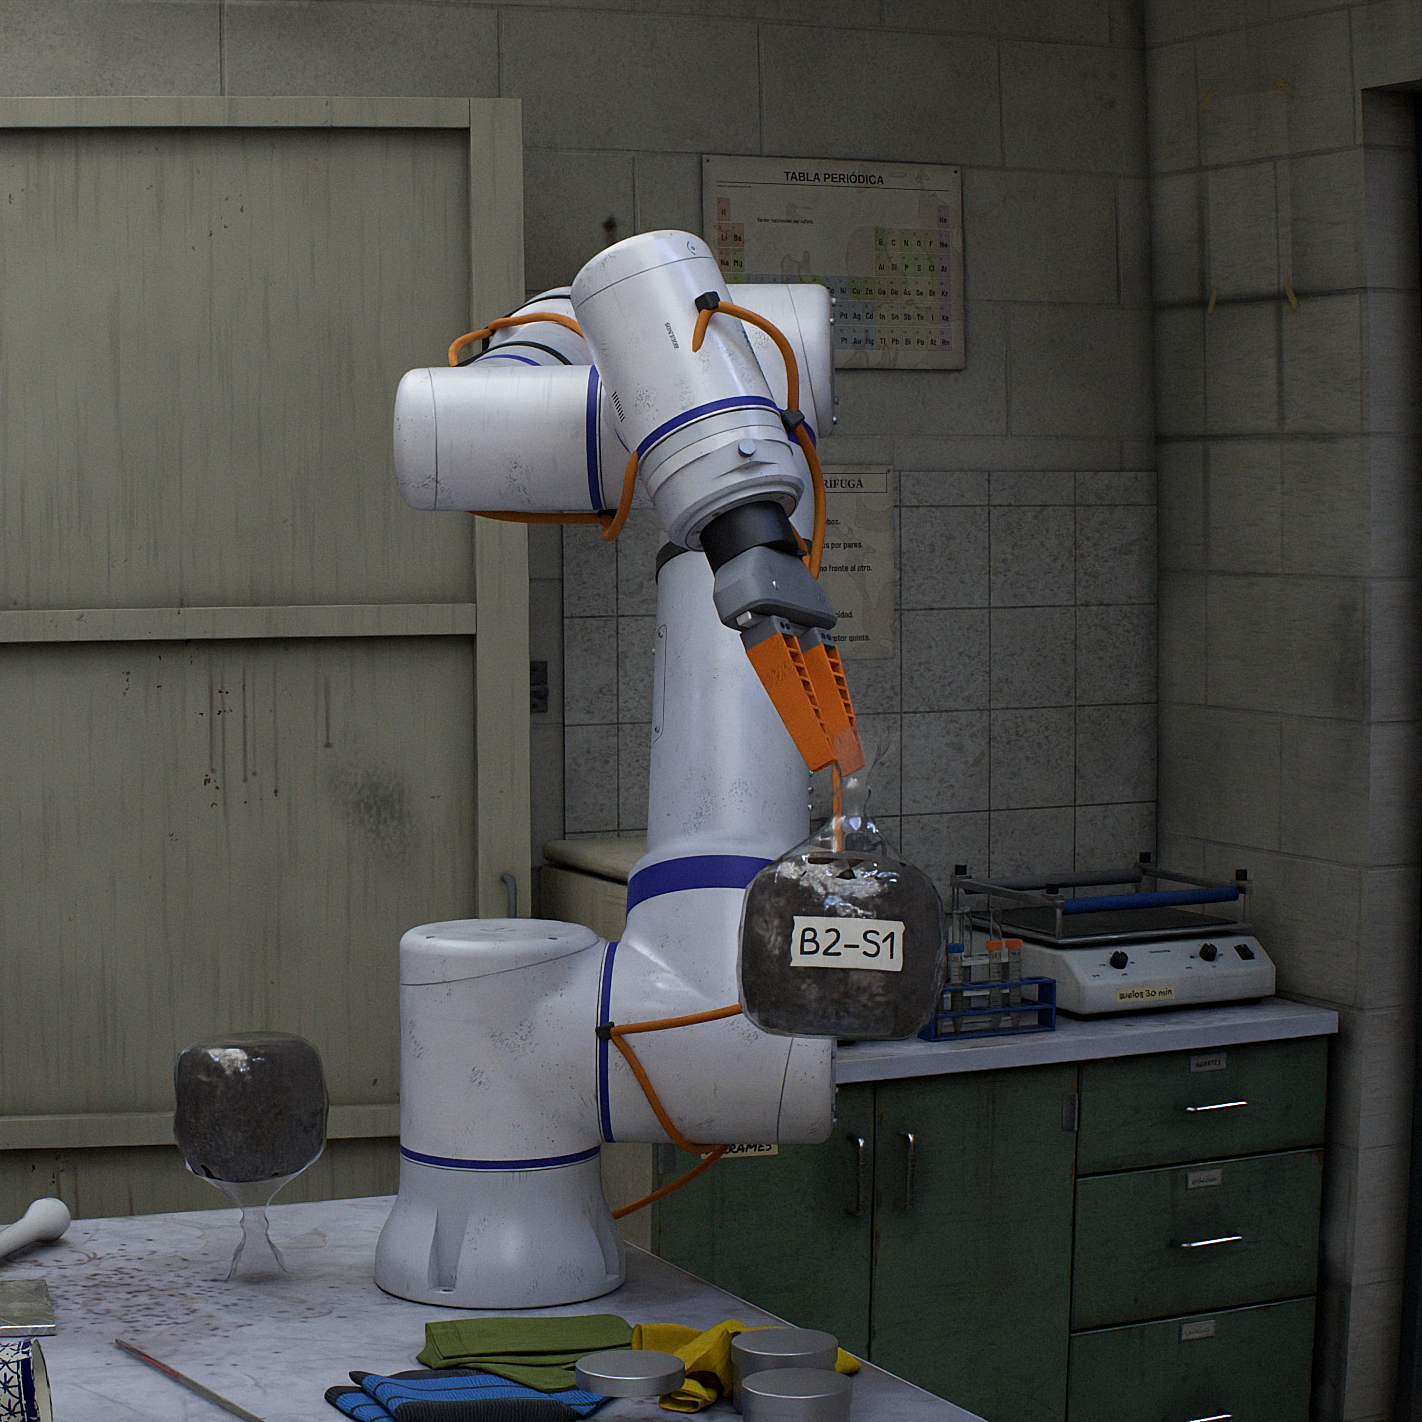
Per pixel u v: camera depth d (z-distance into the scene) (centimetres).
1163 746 487.9
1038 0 478.3
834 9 467.6
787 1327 243.0
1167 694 486.5
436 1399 220.0
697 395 208.7
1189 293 476.7
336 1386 225.9
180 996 430.9
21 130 422.6
